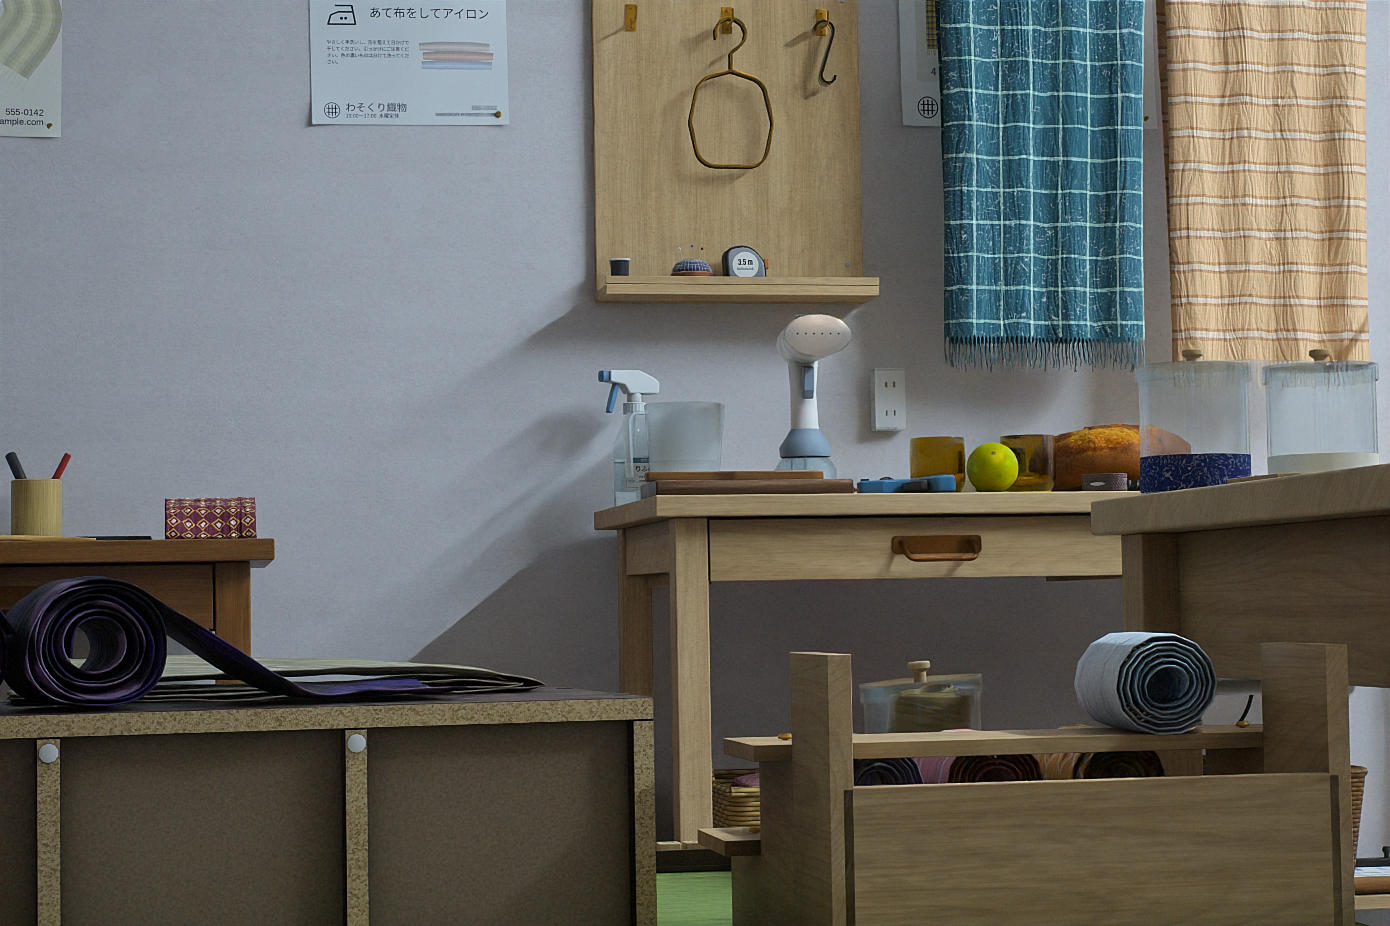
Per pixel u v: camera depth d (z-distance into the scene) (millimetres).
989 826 1457
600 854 1472
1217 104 3967
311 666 1629
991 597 4006
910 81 4026
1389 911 4100
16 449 3744
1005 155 3894
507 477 3875
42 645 1406
